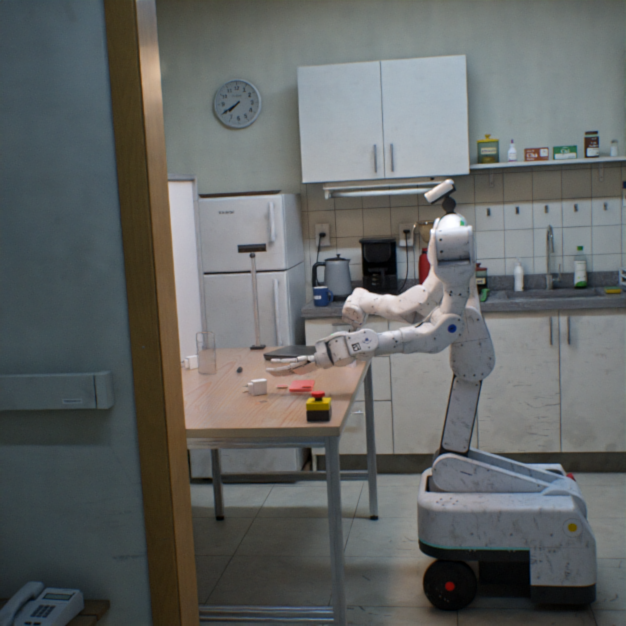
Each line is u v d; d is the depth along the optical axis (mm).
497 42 4882
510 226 4998
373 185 4770
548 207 4956
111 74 2199
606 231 4930
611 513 4096
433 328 3074
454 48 4917
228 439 2753
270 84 5084
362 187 5084
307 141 4760
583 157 4900
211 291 4646
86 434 2350
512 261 5023
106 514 2373
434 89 4633
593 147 4689
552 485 3283
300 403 3007
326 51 5016
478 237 5031
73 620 2290
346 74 4685
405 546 3843
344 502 4425
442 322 3064
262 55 5068
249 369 3642
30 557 2421
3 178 2287
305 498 4512
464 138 4645
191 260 4042
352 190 5094
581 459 4685
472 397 3303
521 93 4900
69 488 2378
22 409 2313
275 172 5148
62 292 2306
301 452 4876
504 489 3290
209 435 2748
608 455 4662
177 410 2401
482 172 4980
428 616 3207
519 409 4627
